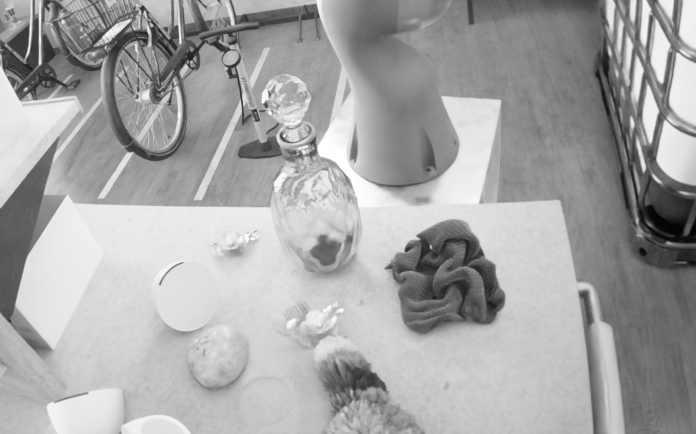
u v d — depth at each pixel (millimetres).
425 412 493
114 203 2516
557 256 576
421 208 739
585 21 2375
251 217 855
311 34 3298
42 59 3472
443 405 490
